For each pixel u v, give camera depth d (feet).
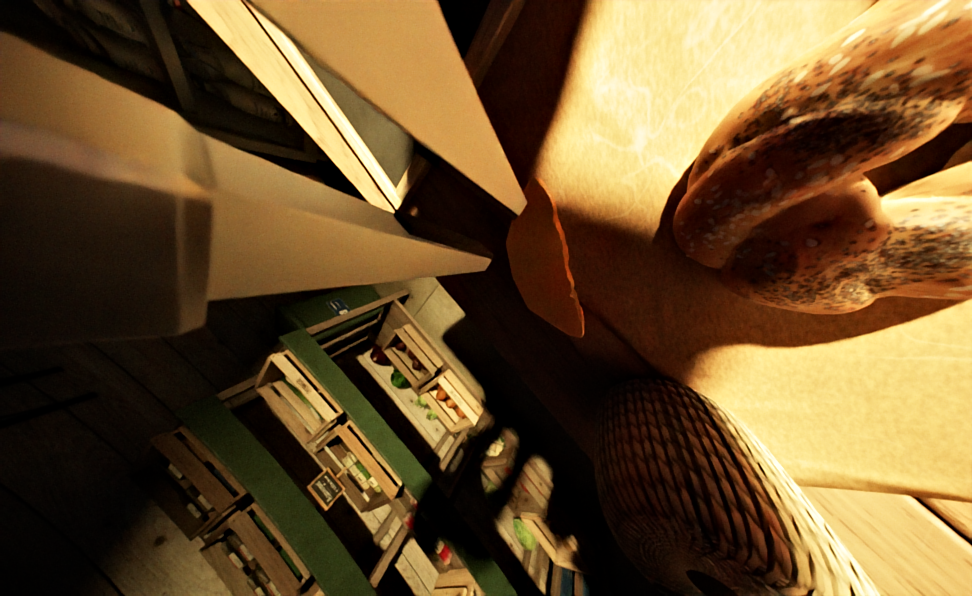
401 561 4.180
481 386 5.022
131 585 3.020
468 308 0.604
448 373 4.470
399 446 3.152
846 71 0.197
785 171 0.218
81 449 3.243
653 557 0.300
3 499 2.977
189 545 3.246
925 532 0.364
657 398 0.370
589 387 0.519
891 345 0.299
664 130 0.303
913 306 0.282
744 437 0.318
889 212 0.220
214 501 2.771
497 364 4.480
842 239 0.221
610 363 0.470
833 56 0.200
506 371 4.436
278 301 5.139
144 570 3.077
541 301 0.431
